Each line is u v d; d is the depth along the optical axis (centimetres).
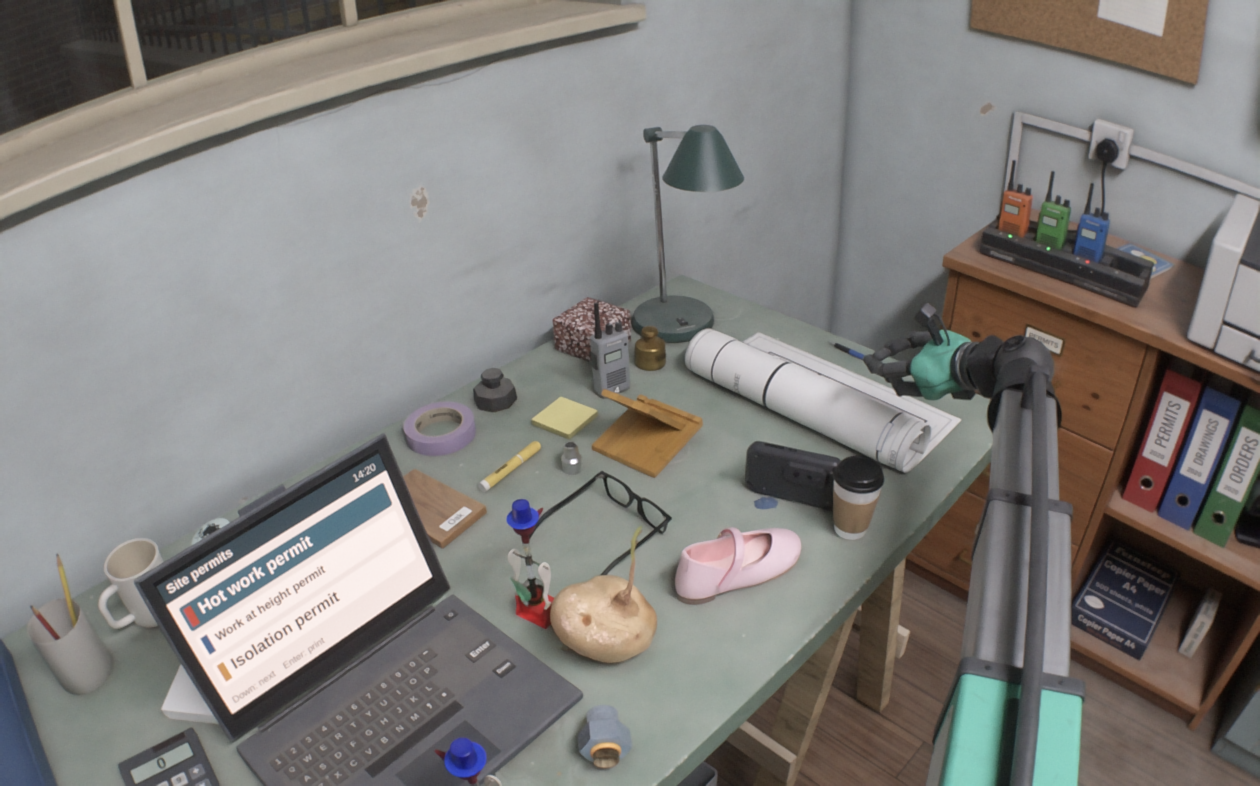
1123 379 141.0
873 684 165.6
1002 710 51.0
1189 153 145.7
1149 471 149.0
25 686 93.1
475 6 141.3
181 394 113.8
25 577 104.2
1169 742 152.9
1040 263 149.5
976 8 166.3
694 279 175.2
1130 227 163.7
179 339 110.6
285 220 115.5
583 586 94.1
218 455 121.9
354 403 136.7
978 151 184.7
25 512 101.5
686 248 182.1
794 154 197.4
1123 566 182.8
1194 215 150.6
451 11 138.4
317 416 132.4
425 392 146.6
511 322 154.7
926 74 185.4
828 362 146.2
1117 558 185.2
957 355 99.4
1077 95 159.8
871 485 103.4
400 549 98.9
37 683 93.7
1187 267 152.3
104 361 103.5
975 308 160.0
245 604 86.0
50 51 531.8
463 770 67.7
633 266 172.3
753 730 141.9
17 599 104.2
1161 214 156.6
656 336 148.6
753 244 199.4
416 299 137.6
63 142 99.4
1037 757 47.5
